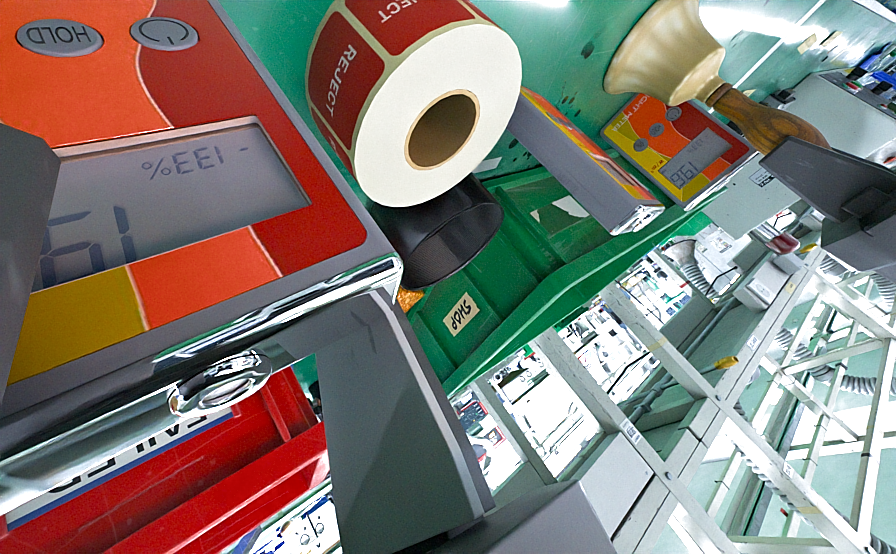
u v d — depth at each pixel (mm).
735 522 1509
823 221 275
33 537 155
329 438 77
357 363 77
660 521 651
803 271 1420
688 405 915
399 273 65
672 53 265
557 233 312
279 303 55
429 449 62
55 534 158
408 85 129
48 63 70
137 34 79
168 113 70
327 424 79
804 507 798
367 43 127
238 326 52
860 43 904
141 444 181
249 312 53
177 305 51
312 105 156
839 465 3669
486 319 365
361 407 74
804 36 561
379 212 237
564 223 324
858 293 2312
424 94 137
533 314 293
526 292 310
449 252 307
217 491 175
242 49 85
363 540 66
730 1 326
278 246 60
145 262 54
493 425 4453
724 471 1234
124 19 81
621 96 347
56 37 73
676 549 4022
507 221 302
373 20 128
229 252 57
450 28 122
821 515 780
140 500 171
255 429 201
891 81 1708
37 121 62
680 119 340
